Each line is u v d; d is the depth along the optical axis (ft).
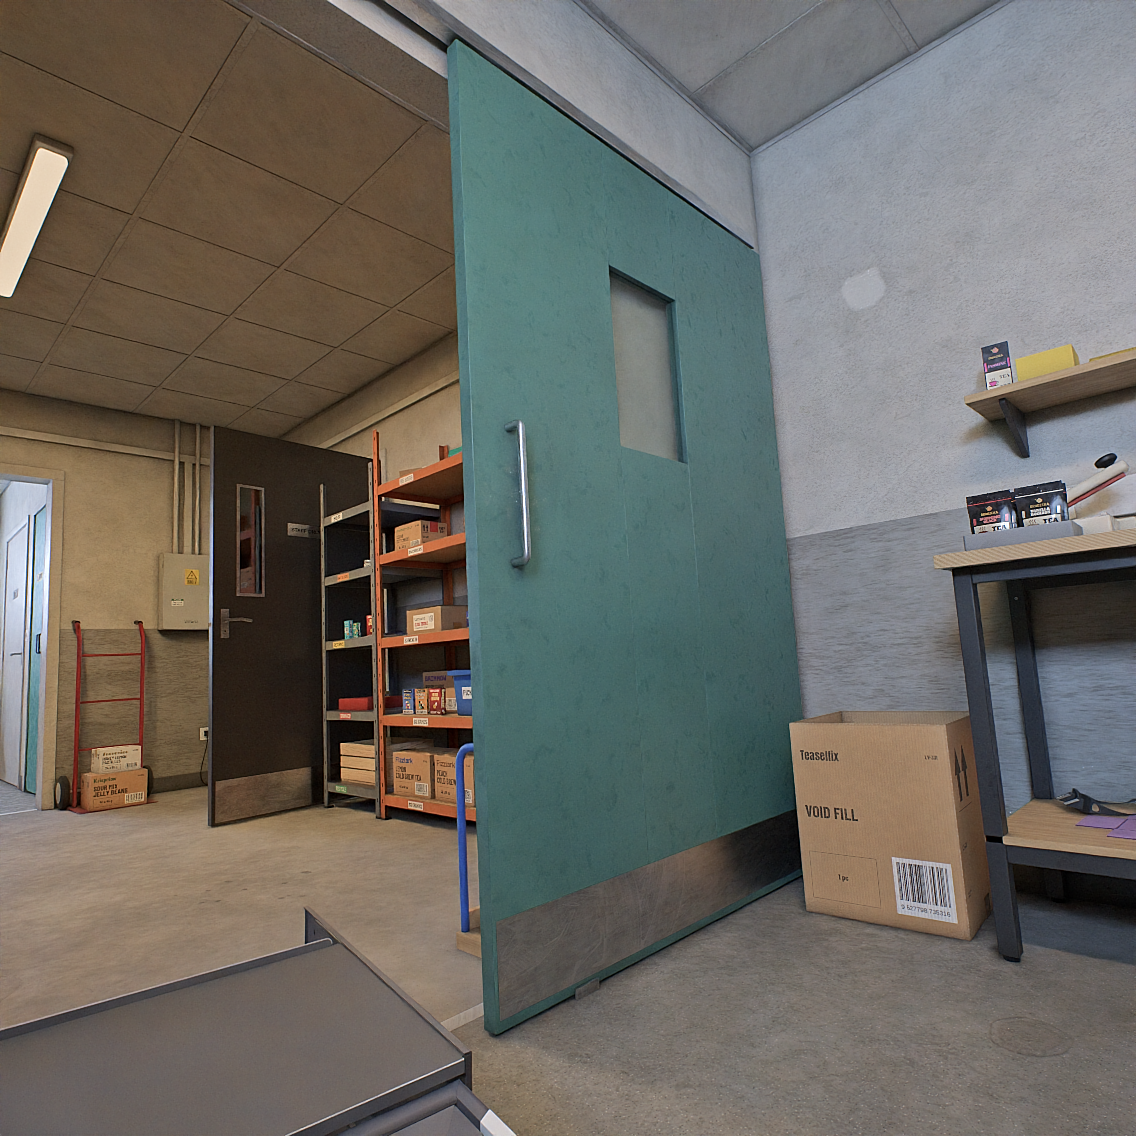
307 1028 2.268
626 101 7.178
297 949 2.781
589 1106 3.730
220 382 14.976
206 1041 2.204
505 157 5.521
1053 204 6.678
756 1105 3.661
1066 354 6.022
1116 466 5.608
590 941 5.110
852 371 7.949
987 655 6.877
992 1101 3.588
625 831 5.521
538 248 5.659
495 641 4.845
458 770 6.112
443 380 13.341
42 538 17.265
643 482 6.247
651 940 5.568
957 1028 4.287
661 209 7.013
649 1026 4.512
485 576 4.855
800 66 7.725
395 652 14.105
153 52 7.116
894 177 7.729
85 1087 1.989
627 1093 3.824
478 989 5.170
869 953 5.410
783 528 7.971
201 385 15.072
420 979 5.393
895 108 7.758
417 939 6.208
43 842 11.153
